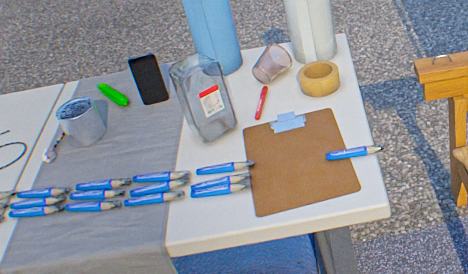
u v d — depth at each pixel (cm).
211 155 130.0
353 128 137.4
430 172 232.9
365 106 270.8
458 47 313.0
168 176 121.5
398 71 294.9
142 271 109.1
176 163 127.7
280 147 131.6
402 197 221.6
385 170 234.4
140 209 115.3
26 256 103.4
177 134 136.6
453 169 210.3
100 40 336.1
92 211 114.5
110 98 147.1
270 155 129.3
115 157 129.4
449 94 188.7
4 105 149.1
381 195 118.9
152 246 107.0
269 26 340.3
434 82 184.4
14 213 111.2
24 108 147.5
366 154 128.8
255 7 362.9
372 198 118.2
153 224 111.8
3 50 331.9
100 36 340.6
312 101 146.9
